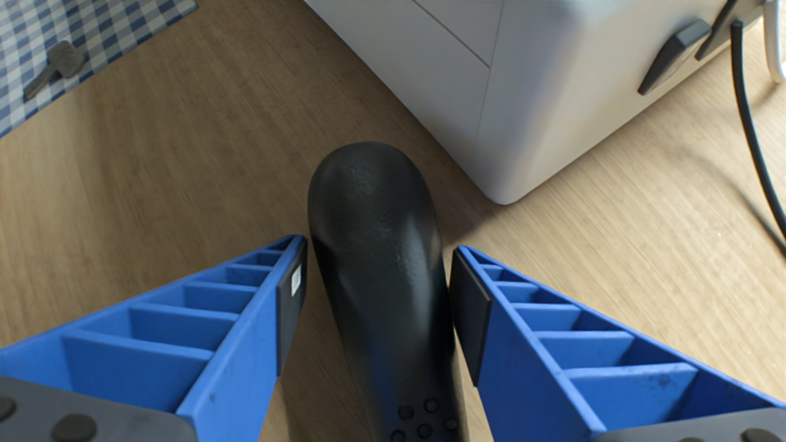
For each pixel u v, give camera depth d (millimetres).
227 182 156
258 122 166
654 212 147
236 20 190
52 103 177
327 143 161
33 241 149
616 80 106
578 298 136
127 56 185
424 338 103
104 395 56
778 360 123
